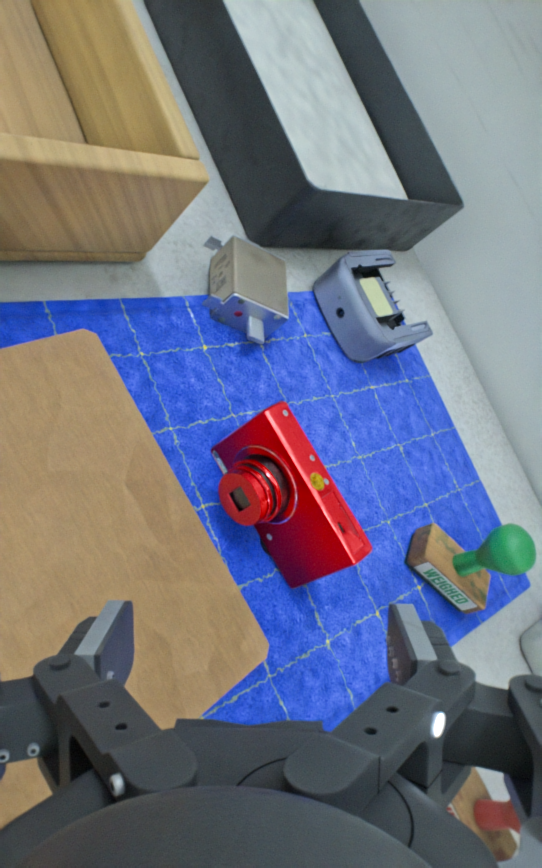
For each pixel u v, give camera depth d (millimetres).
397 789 122
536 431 610
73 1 409
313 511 358
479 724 154
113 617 192
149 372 394
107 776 121
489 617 495
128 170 333
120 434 363
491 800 386
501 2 572
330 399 484
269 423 358
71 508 329
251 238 503
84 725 131
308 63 600
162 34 534
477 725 154
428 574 455
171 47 529
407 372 558
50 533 318
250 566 382
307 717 365
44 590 306
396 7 640
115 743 125
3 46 414
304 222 497
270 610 378
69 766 141
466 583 457
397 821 114
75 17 410
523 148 579
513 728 151
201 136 523
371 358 515
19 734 157
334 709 378
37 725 158
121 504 347
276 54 573
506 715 152
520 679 157
